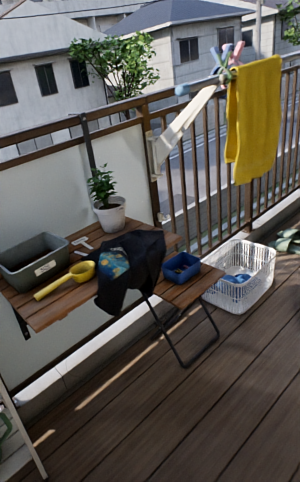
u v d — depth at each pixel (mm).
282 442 1119
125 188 1405
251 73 1112
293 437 1127
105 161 1301
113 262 953
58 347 1401
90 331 1498
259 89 1163
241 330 1582
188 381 1391
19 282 905
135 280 946
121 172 1368
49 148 1125
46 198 1179
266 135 1284
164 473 1102
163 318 1753
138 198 1470
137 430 1247
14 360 1275
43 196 1170
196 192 1721
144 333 1683
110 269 929
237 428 1187
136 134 1366
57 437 1280
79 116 1143
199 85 979
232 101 1157
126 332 1617
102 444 1225
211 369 1422
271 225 2328
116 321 1578
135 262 961
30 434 1312
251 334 1550
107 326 1547
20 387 1316
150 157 1419
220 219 1930
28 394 1367
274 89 1219
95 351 1512
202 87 993
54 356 1400
